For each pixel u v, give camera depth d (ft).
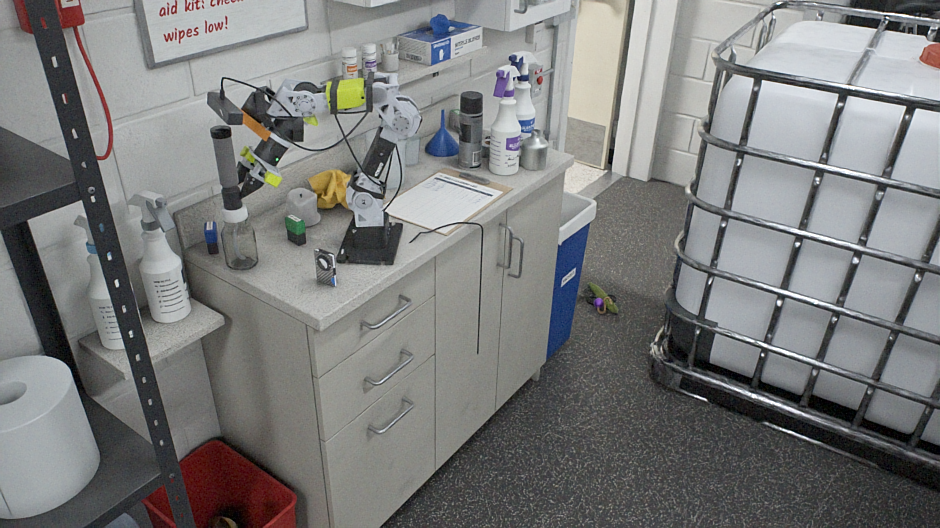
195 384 5.973
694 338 8.066
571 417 8.138
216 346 5.728
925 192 6.149
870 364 7.200
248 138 5.581
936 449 7.439
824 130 6.479
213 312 5.255
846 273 6.879
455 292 6.179
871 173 6.417
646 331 9.541
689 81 12.414
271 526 5.548
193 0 4.774
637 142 13.242
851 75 6.608
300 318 4.803
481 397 7.331
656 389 8.576
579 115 13.634
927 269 6.411
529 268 7.248
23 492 4.001
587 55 13.018
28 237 4.362
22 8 3.913
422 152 7.008
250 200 5.717
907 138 6.218
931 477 7.533
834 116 6.302
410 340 5.837
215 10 4.931
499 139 6.434
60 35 3.084
